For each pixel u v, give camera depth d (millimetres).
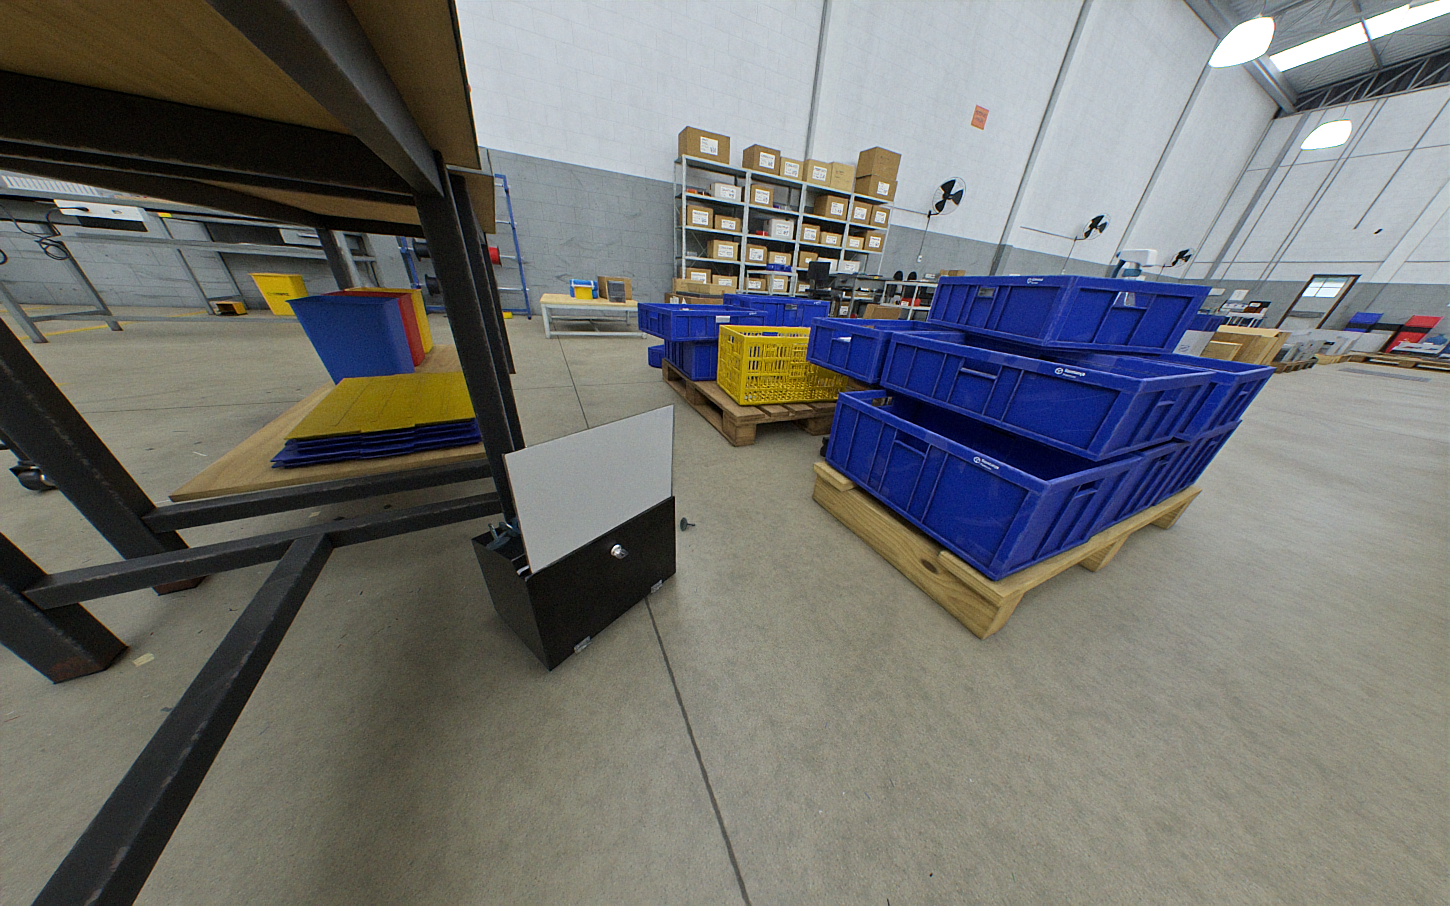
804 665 691
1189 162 10754
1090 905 439
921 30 5811
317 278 4110
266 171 479
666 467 721
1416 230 10025
